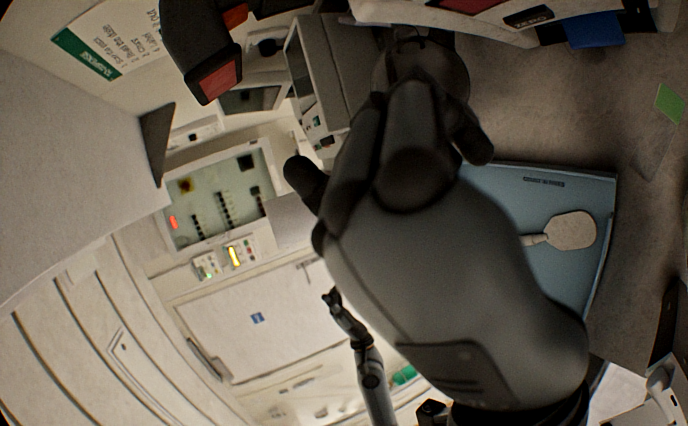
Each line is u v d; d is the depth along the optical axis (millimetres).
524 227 203
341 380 2027
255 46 399
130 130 415
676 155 52
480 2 68
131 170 400
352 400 2150
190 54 112
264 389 1701
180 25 103
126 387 576
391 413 466
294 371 1806
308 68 291
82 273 583
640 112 74
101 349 542
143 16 162
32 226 97
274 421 1822
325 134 327
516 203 205
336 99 311
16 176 70
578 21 68
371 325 79
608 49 76
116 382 523
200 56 116
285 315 1690
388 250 54
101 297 696
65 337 361
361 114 89
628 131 90
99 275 740
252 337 1611
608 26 51
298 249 1647
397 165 50
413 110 60
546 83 143
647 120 70
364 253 60
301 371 1833
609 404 525
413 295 54
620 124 95
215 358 1483
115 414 396
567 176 145
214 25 113
